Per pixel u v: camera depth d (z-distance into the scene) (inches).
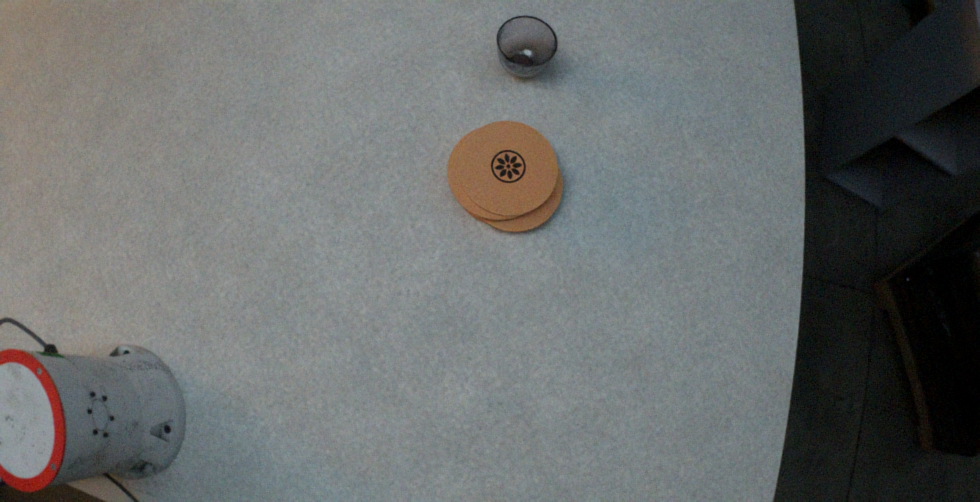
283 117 24.30
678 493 22.92
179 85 24.18
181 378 22.03
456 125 24.84
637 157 25.28
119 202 23.02
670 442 23.28
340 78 24.81
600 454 22.98
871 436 58.39
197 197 23.38
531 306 23.79
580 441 23.01
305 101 24.50
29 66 23.71
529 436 22.89
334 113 24.51
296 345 22.74
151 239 22.89
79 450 14.38
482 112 25.04
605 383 23.49
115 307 22.23
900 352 60.54
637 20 26.59
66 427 13.68
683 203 25.10
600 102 25.60
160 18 24.72
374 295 23.34
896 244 62.97
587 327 23.82
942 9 41.16
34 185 22.71
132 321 22.21
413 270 23.64
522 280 23.93
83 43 24.18
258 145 24.00
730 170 25.61
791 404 58.25
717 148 25.74
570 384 23.37
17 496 48.52
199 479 21.36
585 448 22.98
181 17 24.80
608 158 25.15
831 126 62.39
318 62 24.87
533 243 24.23
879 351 60.28
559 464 22.78
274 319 22.83
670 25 26.72
